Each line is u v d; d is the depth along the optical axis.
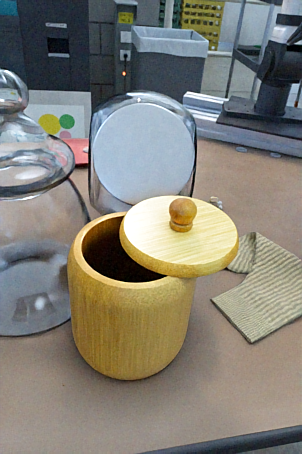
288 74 0.725
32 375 0.329
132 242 0.292
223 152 0.750
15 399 0.310
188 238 0.303
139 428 0.301
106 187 0.404
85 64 1.694
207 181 0.646
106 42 2.571
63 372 0.334
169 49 1.946
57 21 1.575
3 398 0.310
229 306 0.410
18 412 0.302
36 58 1.641
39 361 0.340
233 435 0.303
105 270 0.367
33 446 0.283
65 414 0.304
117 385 0.329
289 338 0.388
